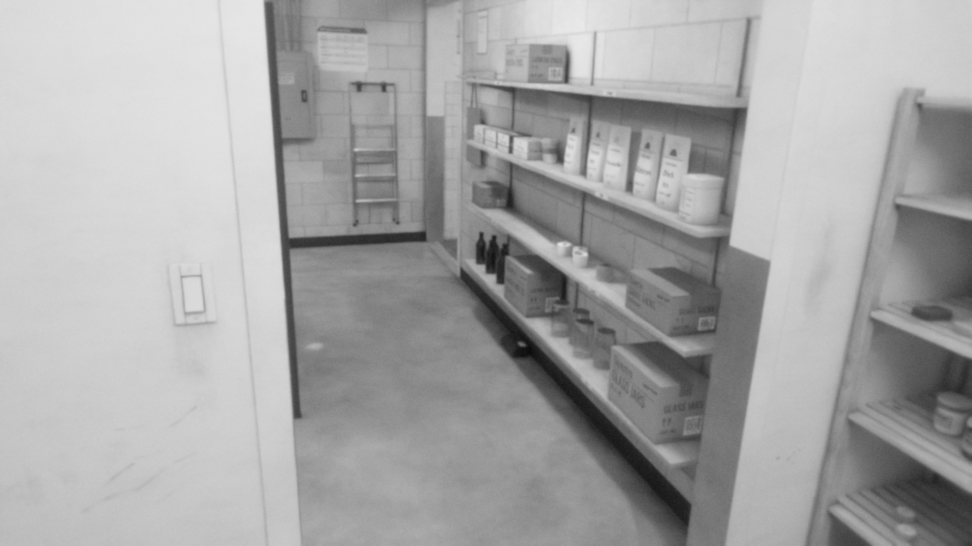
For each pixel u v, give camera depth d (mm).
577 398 3381
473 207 4090
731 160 2132
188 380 1279
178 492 1339
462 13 4805
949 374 1957
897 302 1835
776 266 1650
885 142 1651
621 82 2753
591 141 2778
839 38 1517
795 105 1529
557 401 3435
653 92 2308
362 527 2456
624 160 2507
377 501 2605
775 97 1587
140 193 1156
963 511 1907
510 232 3481
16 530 1260
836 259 1716
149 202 1164
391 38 5841
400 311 4623
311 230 6117
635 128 2674
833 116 1577
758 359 1724
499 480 2762
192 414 1301
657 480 2695
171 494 1336
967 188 1789
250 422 1344
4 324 1149
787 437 1856
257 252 1242
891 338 1870
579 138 2844
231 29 1119
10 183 1090
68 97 1080
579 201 3208
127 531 1330
